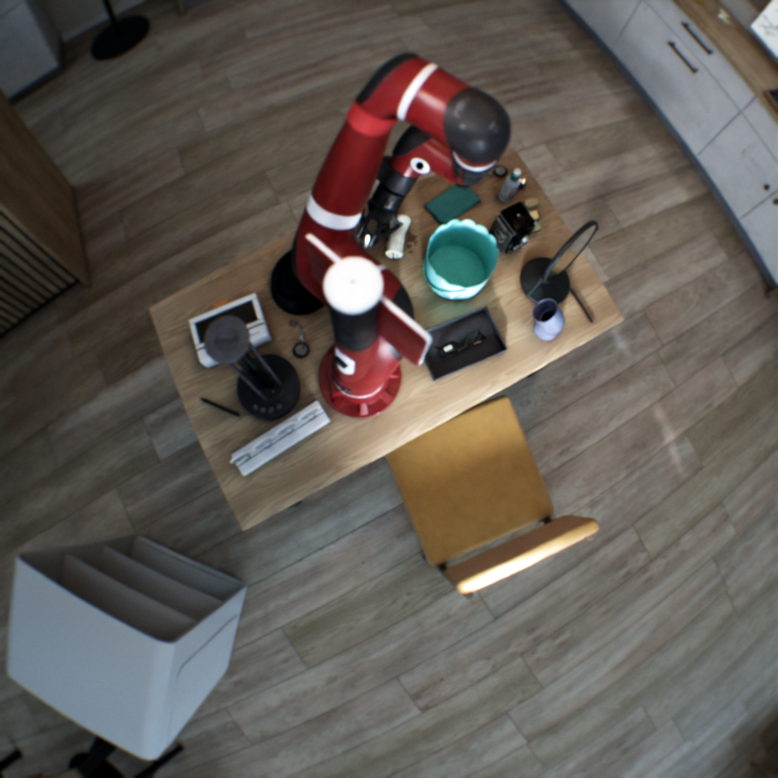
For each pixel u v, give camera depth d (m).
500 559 1.195
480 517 1.516
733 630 2.114
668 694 1.971
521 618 1.921
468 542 1.491
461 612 1.876
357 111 0.707
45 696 0.734
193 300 1.189
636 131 2.644
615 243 2.414
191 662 1.053
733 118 2.213
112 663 0.826
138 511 1.658
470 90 0.680
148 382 1.779
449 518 1.495
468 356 1.323
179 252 1.920
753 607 2.165
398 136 2.280
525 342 1.372
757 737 2.009
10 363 1.604
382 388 1.197
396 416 1.251
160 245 1.904
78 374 1.698
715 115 2.297
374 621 1.792
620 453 2.175
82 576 1.076
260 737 1.555
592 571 2.030
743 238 2.634
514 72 2.547
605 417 2.196
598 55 2.748
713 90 2.213
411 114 0.697
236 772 1.479
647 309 2.371
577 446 2.137
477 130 0.688
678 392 2.312
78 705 0.761
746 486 2.295
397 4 2.505
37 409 1.610
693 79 2.280
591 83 2.662
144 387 1.770
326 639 1.732
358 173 0.789
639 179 2.555
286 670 1.662
